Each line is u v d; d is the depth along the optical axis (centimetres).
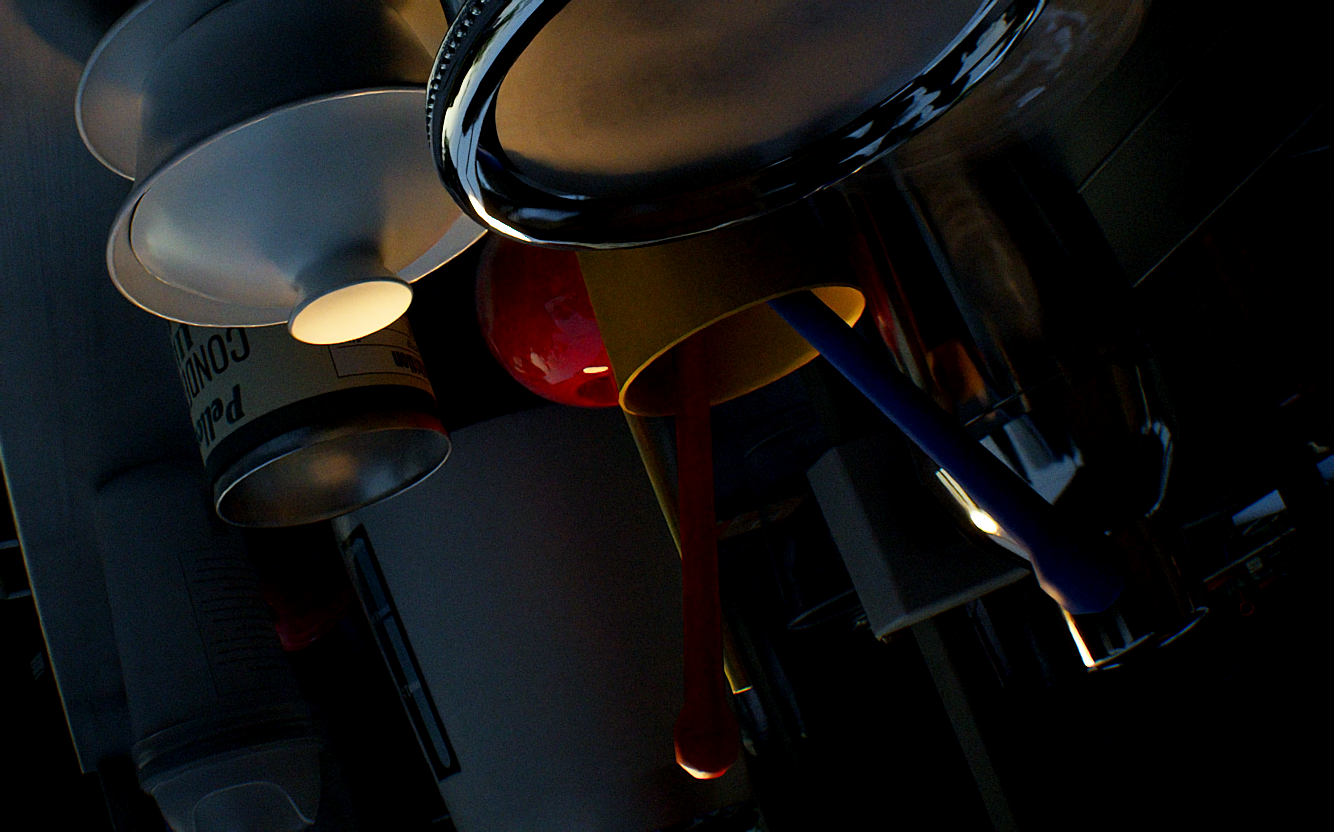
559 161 21.3
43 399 50.8
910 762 131.8
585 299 45.6
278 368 40.8
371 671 80.6
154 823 94.3
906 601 55.5
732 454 88.3
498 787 51.9
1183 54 58.6
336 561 70.5
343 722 77.0
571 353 46.0
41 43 34.3
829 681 135.6
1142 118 63.2
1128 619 35.4
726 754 37.0
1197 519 88.4
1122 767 218.5
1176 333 81.7
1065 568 27.9
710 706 37.4
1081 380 36.7
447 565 55.0
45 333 46.7
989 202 40.1
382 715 79.1
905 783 130.4
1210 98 59.1
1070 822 84.2
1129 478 36.3
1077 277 38.6
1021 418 37.0
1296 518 66.9
